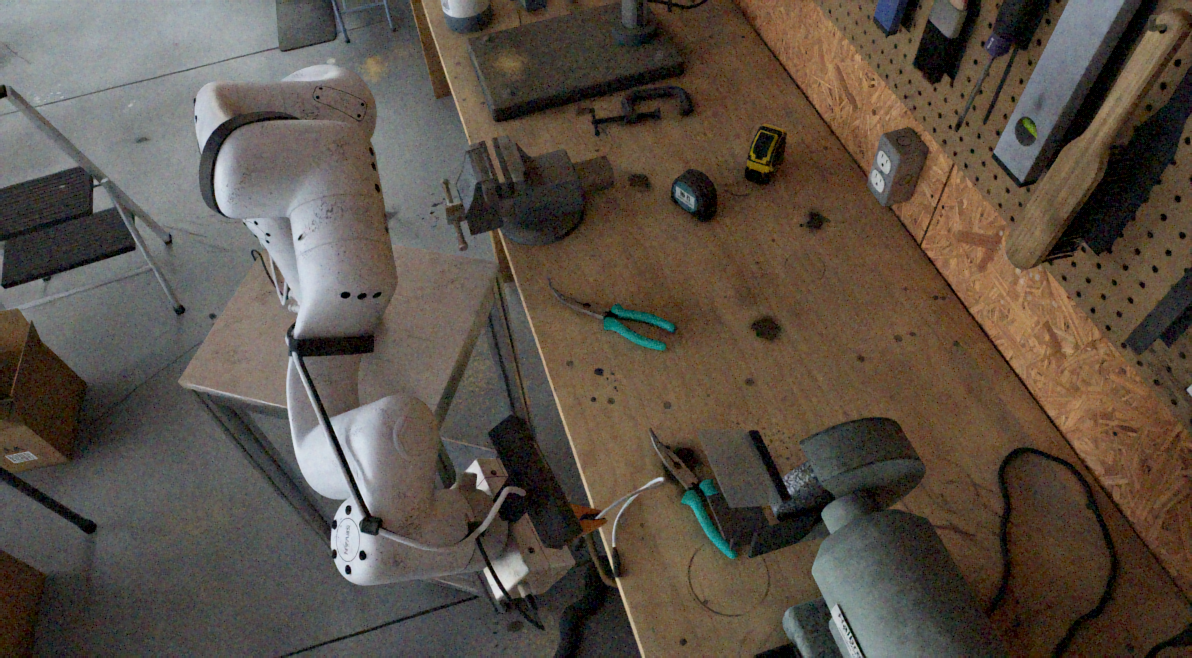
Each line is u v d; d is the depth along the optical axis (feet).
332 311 2.294
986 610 3.070
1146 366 2.821
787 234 4.249
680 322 3.979
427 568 2.195
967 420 3.538
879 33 3.822
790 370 3.765
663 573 3.263
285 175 2.248
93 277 8.606
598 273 4.205
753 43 5.215
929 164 3.869
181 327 8.093
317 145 2.281
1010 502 3.307
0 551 6.194
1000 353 3.738
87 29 11.474
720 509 2.940
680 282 4.124
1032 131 2.853
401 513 2.116
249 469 7.079
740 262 4.166
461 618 6.164
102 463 7.244
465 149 9.272
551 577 2.468
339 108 2.610
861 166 4.492
